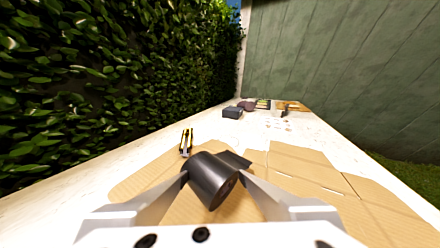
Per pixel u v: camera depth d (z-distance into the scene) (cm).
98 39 29.2
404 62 72.4
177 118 62.1
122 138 42.0
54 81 25.6
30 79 21.4
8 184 23.9
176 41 52.0
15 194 20.4
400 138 91.5
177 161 28.3
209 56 76.9
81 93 29.8
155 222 6.9
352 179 22.6
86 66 29.3
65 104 27.9
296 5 82.0
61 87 26.7
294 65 100.5
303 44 90.7
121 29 31.7
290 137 40.1
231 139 39.2
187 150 30.7
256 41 104.9
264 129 47.0
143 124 48.1
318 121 55.7
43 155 25.1
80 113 30.6
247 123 53.9
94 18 26.7
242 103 73.3
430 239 14.0
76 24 24.6
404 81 76.2
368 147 105.1
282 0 84.1
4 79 19.6
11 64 20.9
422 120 81.1
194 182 14.0
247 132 44.4
